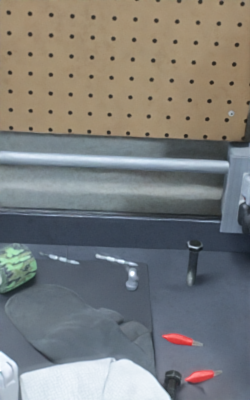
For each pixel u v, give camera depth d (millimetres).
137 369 773
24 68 991
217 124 1035
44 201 1118
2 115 1023
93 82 1002
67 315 989
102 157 1051
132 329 960
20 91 1007
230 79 1004
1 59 985
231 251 1144
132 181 1104
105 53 983
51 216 1109
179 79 1002
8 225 1115
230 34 974
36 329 964
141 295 1038
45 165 1051
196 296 1050
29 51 980
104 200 1119
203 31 971
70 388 747
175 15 961
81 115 1025
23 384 755
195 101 1018
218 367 935
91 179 1101
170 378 891
